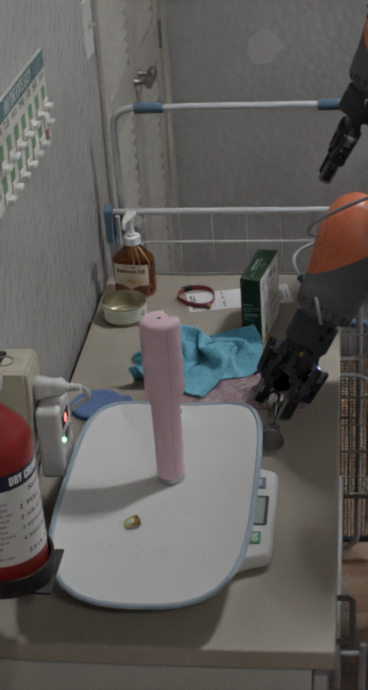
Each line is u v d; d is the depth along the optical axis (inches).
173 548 67.24
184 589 63.82
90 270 97.14
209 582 63.72
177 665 63.69
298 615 64.74
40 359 81.17
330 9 133.20
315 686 63.48
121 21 112.22
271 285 91.17
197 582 64.10
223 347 86.90
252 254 148.21
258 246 147.63
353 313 78.89
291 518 72.16
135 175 119.87
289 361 80.57
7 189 71.56
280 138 140.95
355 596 113.38
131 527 69.13
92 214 97.86
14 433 58.32
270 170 142.93
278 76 137.52
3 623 65.64
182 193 145.56
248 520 66.90
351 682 103.65
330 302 78.02
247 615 65.03
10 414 58.88
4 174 70.35
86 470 72.84
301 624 64.11
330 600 65.60
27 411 70.67
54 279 85.09
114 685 64.88
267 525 69.89
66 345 88.77
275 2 133.56
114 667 64.25
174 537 68.11
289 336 79.67
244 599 66.18
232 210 97.83
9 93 71.75
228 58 137.21
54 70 84.69
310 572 67.76
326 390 84.31
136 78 117.82
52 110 84.22
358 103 83.41
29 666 64.96
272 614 64.96
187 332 89.06
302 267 148.25
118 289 98.60
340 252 77.19
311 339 79.00
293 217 145.36
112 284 100.69
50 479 77.23
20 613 66.28
